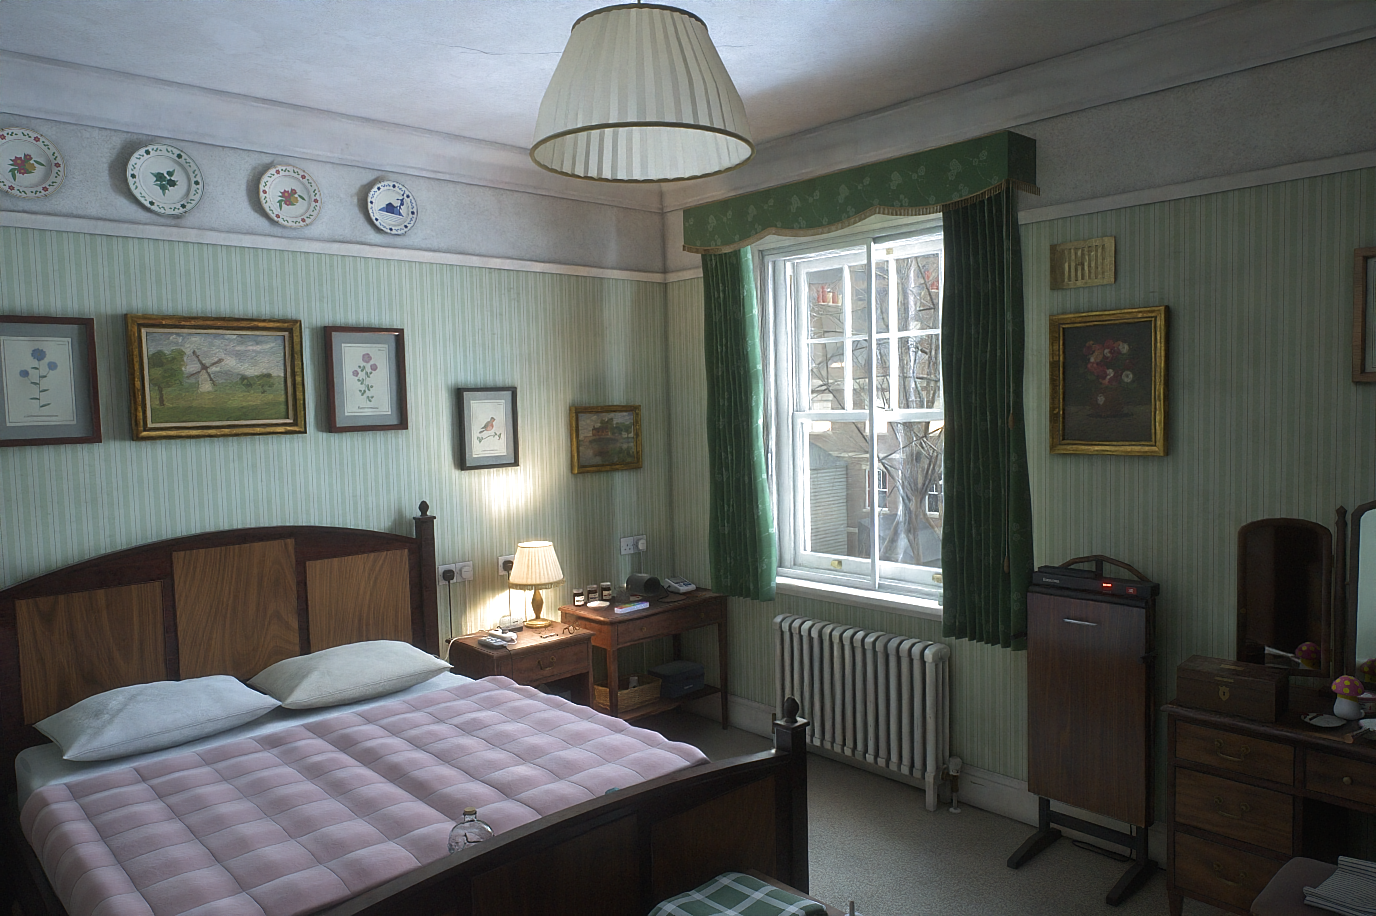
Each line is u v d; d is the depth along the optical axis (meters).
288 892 2.088
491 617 4.502
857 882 3.349
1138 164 3.321
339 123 3.829
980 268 3.543
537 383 4.639
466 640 4.194
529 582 4.304
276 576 3.739
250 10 2.800
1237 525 3.161
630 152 2.105
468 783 2.688
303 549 3.811
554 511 4.729
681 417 5.152
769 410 4.696
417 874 1.892
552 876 2.087
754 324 4.471
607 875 2.192
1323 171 2.912
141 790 2.688
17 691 3.178
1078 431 3.521
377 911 1.805
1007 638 3.607
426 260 4.212
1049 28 3.100
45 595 3.221
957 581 3.775
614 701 4.412
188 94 3.447
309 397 3.889
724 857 2.454
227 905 2.044
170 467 3.546
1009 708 3.819
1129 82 3.295
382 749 2.949
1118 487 3.443
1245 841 2.731
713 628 5.071
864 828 3.765
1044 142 3.564
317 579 3.849
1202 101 3.158
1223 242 3.138
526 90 3.579
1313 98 2.928
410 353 4.184
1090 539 3.531
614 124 1.683
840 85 3.615
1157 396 3.291
